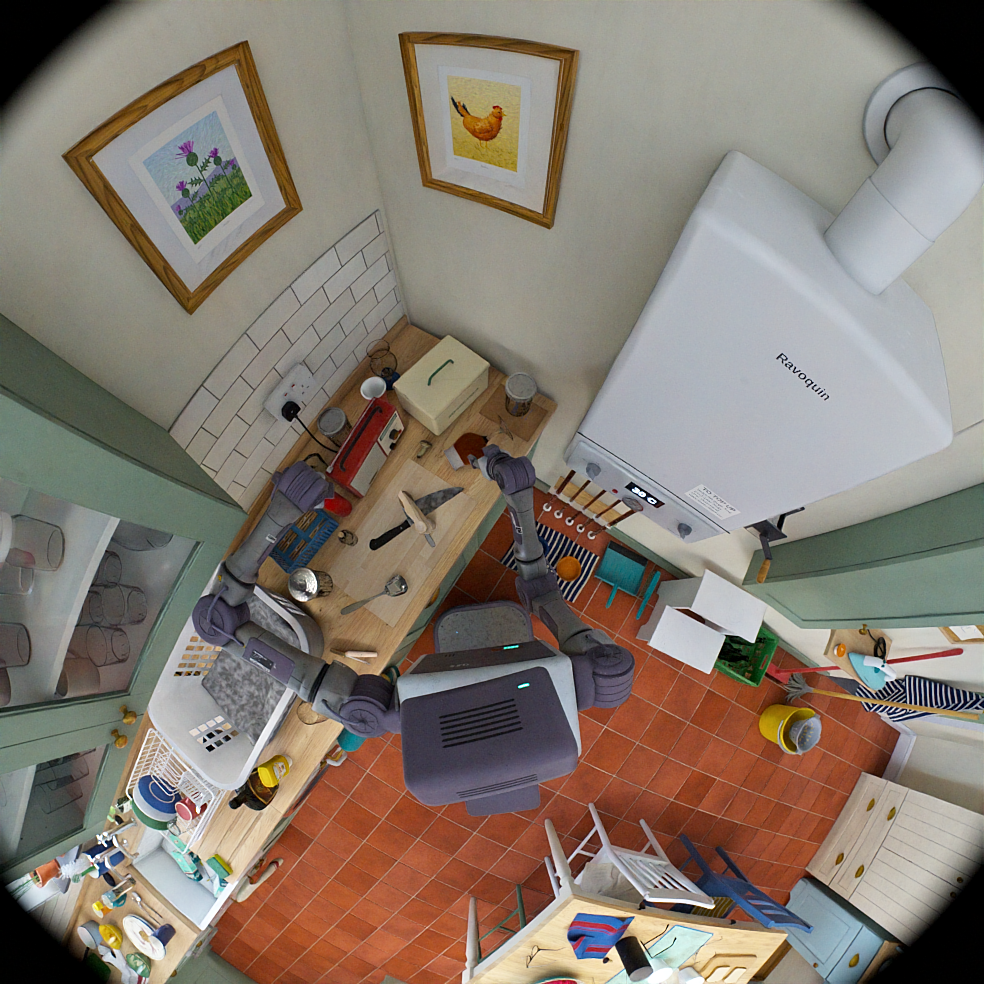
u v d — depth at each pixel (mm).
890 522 612
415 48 360
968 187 95
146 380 548
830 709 1727
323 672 623
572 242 675
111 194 269
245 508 1055
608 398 615
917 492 516
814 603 958
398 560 1094
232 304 646
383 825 1603
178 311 535
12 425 164
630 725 1776
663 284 366
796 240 261
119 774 439
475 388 1157
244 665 980
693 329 390
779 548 1085
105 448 288
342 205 722
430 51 361
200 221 447
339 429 1053
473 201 700
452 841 1588
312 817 1590
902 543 546
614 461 784
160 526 415
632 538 1927
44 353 287
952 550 388
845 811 1438
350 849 1542
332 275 850
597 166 488
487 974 767
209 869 933
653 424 598
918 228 155
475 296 1013
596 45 280
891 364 232
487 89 413
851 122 181
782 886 1329
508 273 861
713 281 318
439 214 783
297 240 687
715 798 1622
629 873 991
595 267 702
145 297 450
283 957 1179
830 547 822
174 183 349
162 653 510
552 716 378
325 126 514
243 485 996
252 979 1051
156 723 693
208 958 1001
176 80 218
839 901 957
